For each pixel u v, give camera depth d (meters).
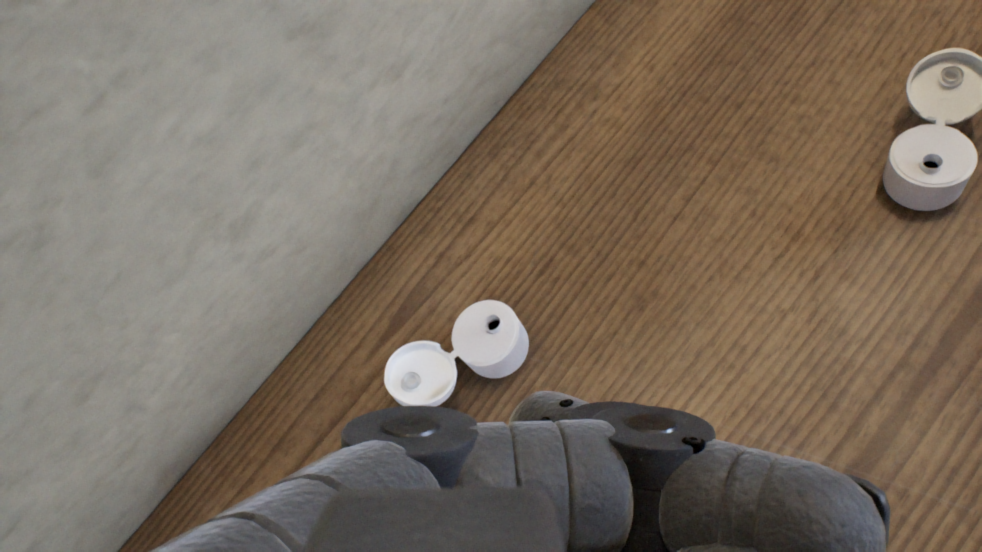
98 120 0.210
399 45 0.284
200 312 0.275
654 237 0.293
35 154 0.201
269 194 0.272
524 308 0.296
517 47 0.341
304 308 0.318
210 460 0.309
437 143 0.331
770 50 0.319
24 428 0.241
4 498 0.248
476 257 0.316
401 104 0.301
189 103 0.229
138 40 0.208
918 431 0.230
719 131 0.307
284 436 0.303
